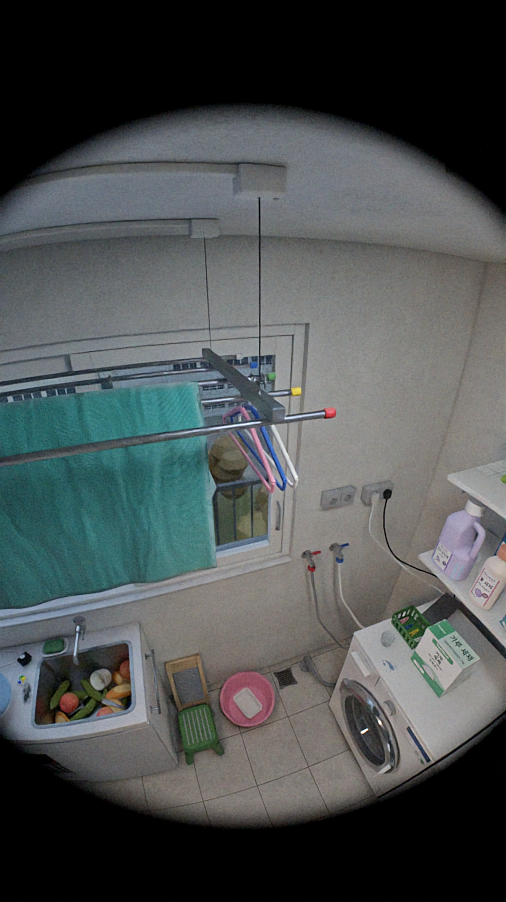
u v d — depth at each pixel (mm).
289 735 1669
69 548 540
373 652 1287
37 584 556
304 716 1759
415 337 1164
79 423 455
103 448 382
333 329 1052
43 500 485
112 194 397
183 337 950
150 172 302
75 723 1040
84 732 1016
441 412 1400
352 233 780
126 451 485
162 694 1643
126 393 470
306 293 966
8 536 493
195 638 1649
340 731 1671
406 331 1140
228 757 1574
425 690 1125
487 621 939
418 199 419
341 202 482
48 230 537
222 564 1490
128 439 388
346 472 1392
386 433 1354
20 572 530
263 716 1763
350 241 923
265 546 1521
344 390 1183
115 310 832
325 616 1947
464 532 1029
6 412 425
